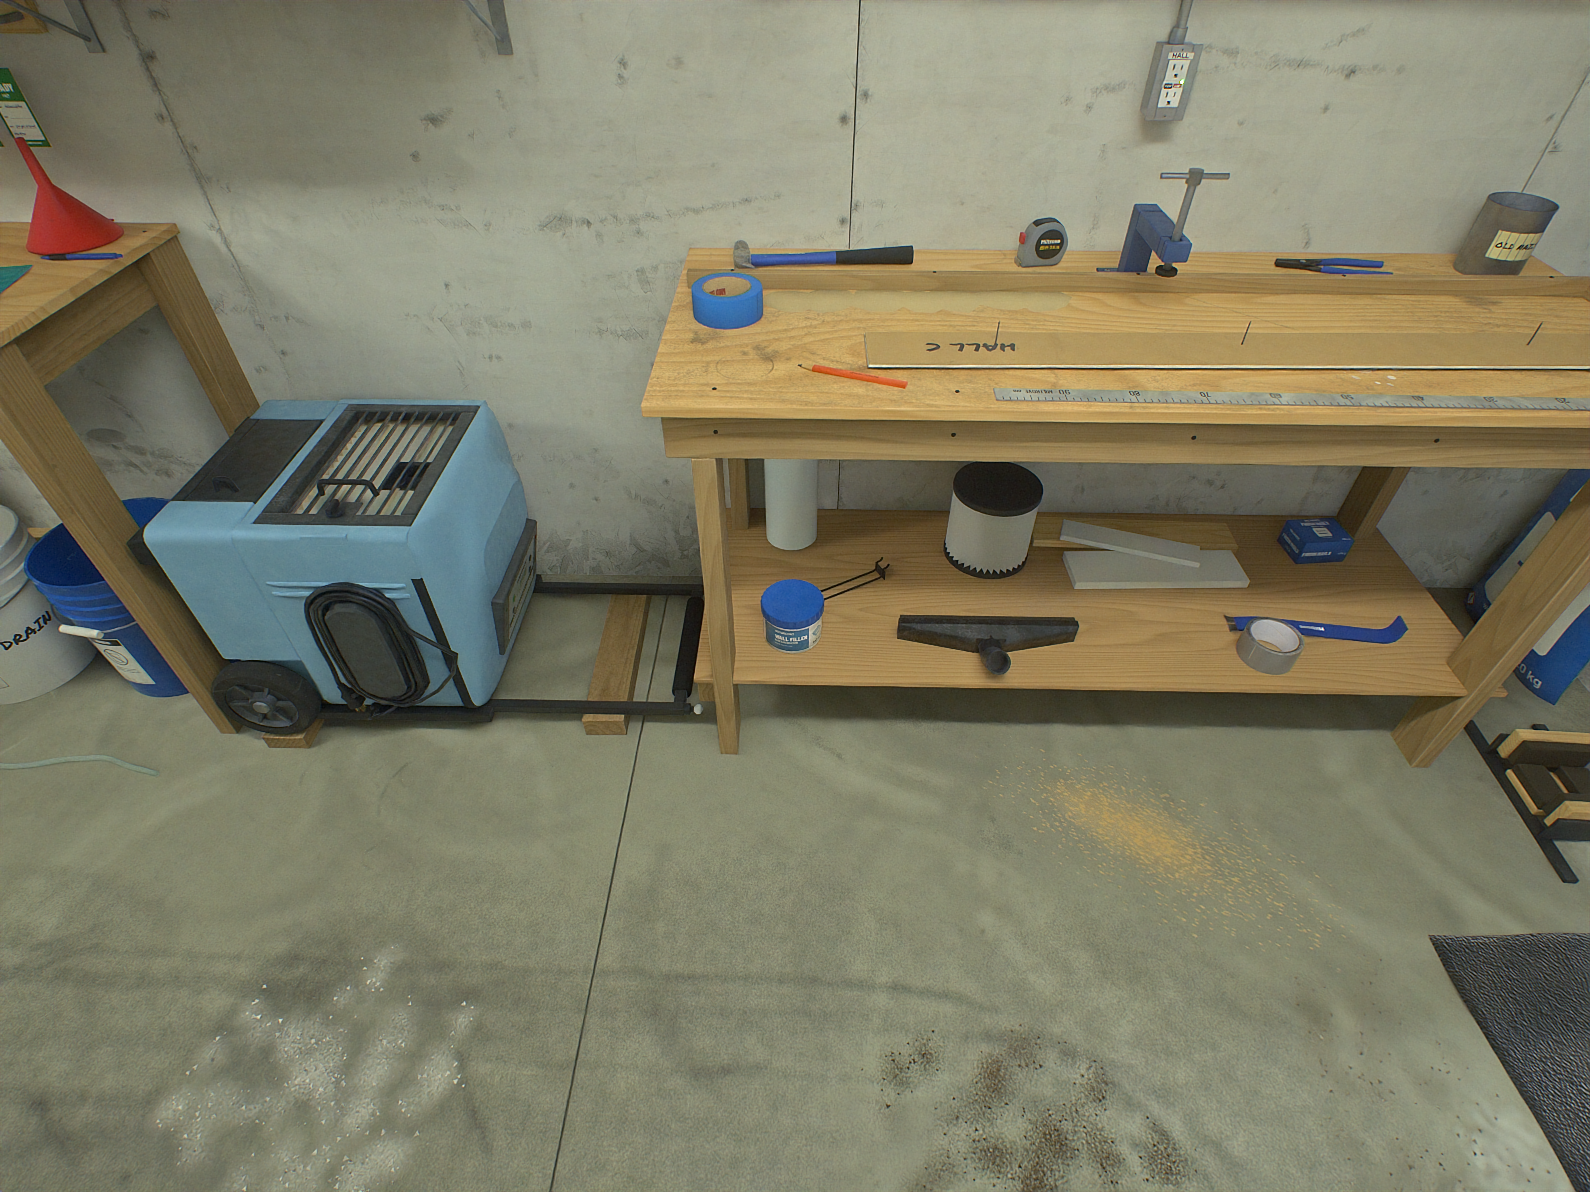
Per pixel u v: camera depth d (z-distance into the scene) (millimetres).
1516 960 1455
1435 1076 1326
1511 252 1459
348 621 1513
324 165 1540
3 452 1992
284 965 1456
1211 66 1402
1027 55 1398
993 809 1685
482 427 1706
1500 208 1439
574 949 1476
